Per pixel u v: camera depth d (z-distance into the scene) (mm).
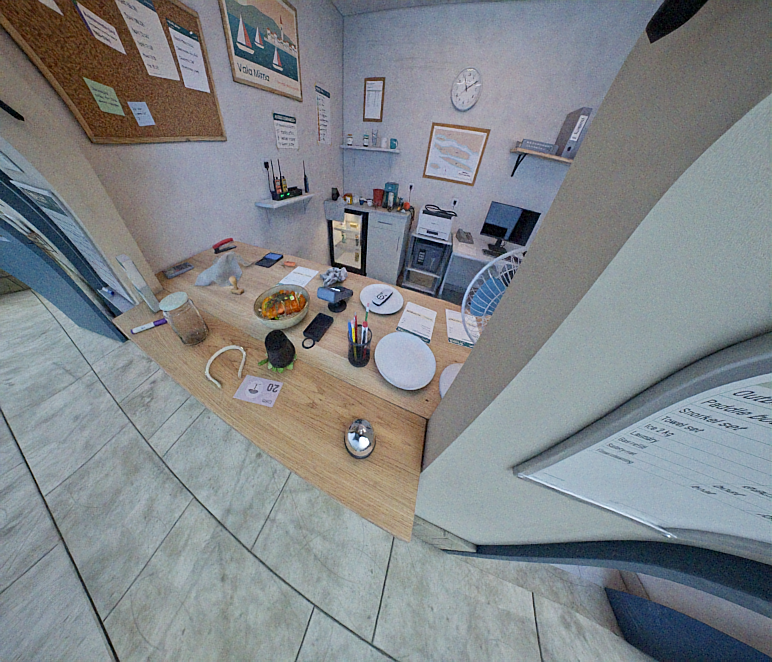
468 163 1923
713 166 66
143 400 1291
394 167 2236
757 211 68
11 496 824
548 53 1268
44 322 1724
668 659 593
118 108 612
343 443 435
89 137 568
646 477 162
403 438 452
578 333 127
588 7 1092
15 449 954
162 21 646
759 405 97
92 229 537
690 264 82
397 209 2101
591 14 1101
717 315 87
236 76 984
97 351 1540
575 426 173
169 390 1379
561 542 353
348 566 845
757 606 180
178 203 934
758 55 62
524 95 1467
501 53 1379
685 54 79
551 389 163
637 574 756
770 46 61
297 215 1902
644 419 132
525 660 634
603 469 181
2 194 912
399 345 659
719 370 93
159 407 1275
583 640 667
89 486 881
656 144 81
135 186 740
